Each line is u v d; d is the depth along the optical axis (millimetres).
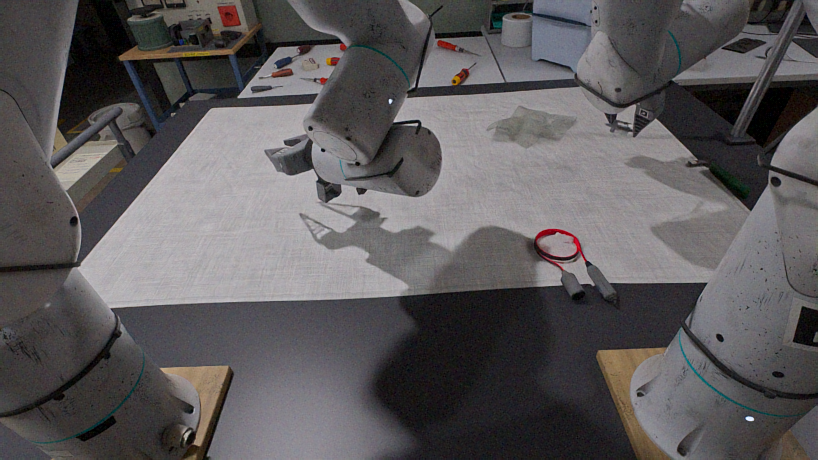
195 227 864
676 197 853
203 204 926
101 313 404
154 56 1786
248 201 925
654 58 527
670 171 925
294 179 984
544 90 1300
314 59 1778
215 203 926
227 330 658
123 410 430
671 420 463
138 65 4256
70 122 3247
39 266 269
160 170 1051
